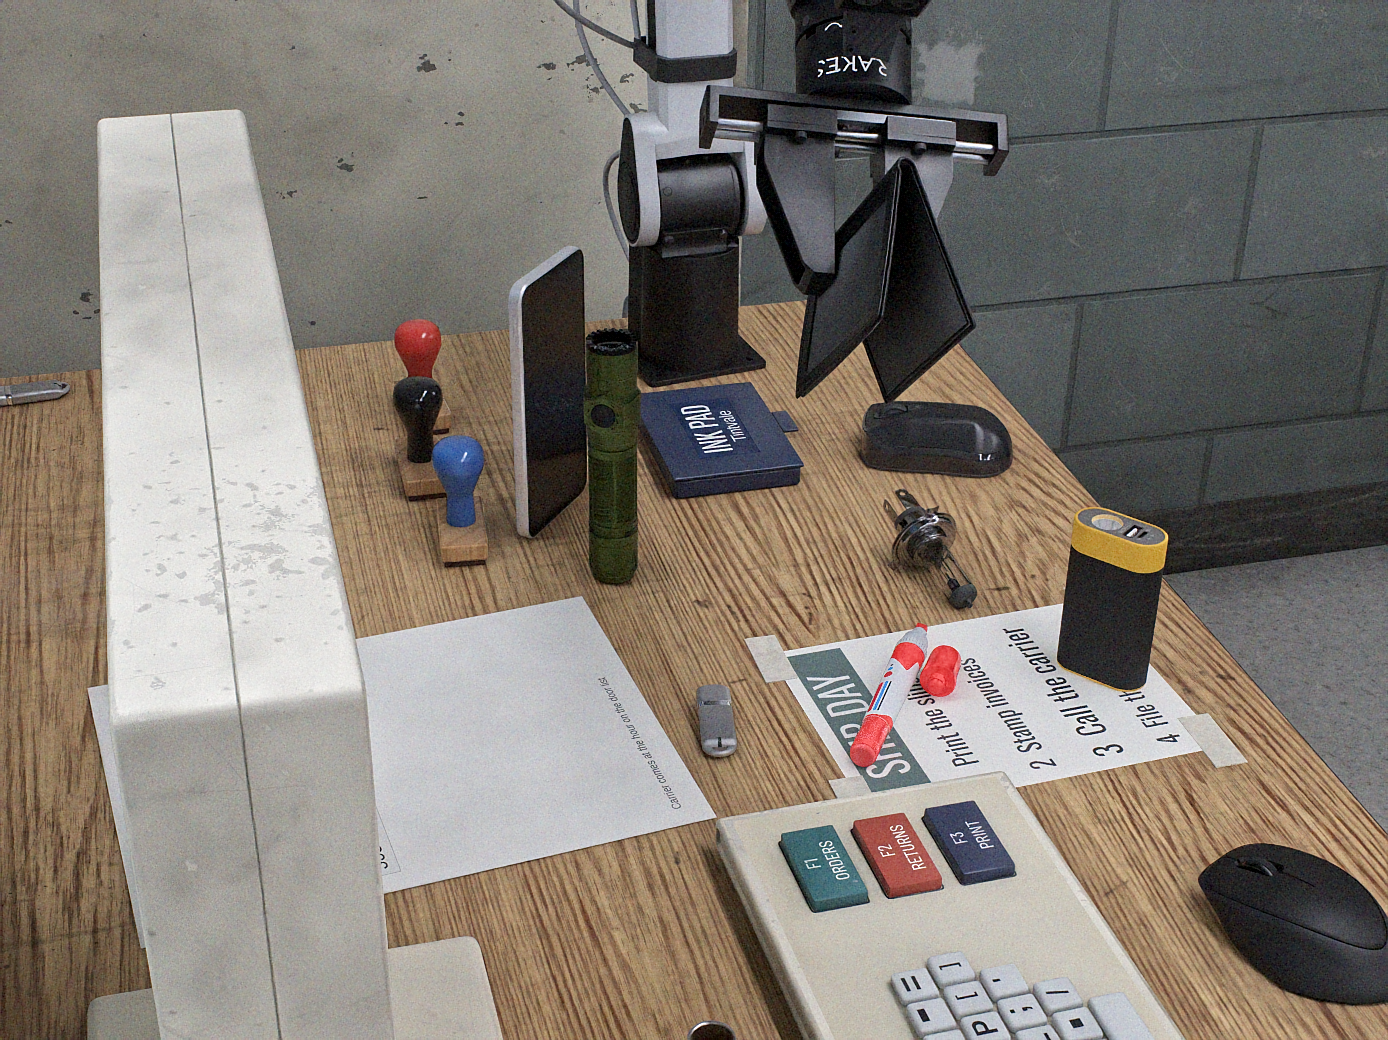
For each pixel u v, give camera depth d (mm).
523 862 963
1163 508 2572
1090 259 2359
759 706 1077
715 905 939
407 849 969
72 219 1512
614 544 1163
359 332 1617
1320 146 2365
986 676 1104
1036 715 1073
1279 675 2426
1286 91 2316
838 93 971
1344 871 927
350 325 1612
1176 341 2449
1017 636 1139
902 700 1065
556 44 1542
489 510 1254
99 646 1117
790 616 1154
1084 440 2486
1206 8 2237
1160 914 938
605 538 1162
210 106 1497
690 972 900
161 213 676
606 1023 871
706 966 903
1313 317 2484
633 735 1052
